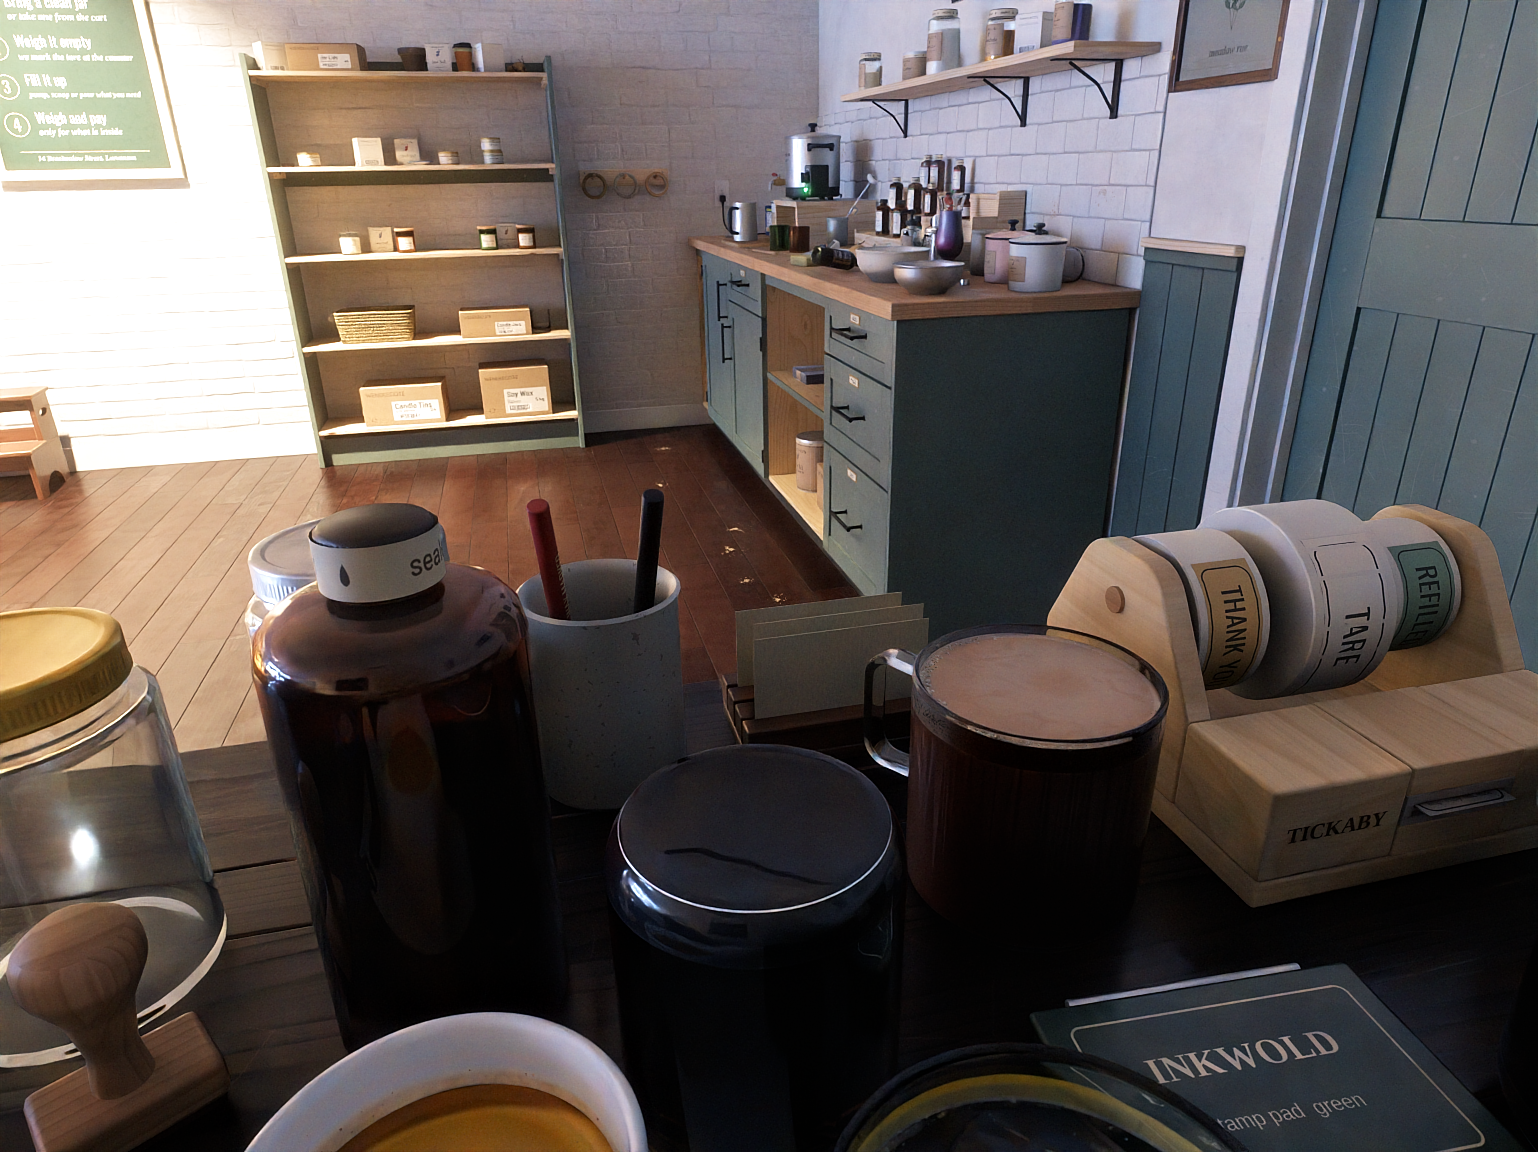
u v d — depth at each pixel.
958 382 2.298
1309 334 1.954
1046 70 2.524
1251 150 1.934
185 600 2.944
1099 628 0.440
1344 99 1.789
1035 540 2.514
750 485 3.932
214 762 0.464
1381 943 0.345
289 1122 0.206
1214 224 2.057
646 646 0.399
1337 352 1.904
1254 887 0.358
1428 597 0.427
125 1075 0.273
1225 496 2.088
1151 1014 0.295
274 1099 0.293
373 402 4.244
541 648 0.397
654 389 4.780
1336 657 0.409
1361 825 0.358
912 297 2.258
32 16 3.666
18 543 3.433
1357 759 0.360
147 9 3.755
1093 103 2.412
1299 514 0.423
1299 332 1.951
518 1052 0.229
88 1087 0.277
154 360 4.202
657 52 4.242
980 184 3.029
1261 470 2.063
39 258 3.965
